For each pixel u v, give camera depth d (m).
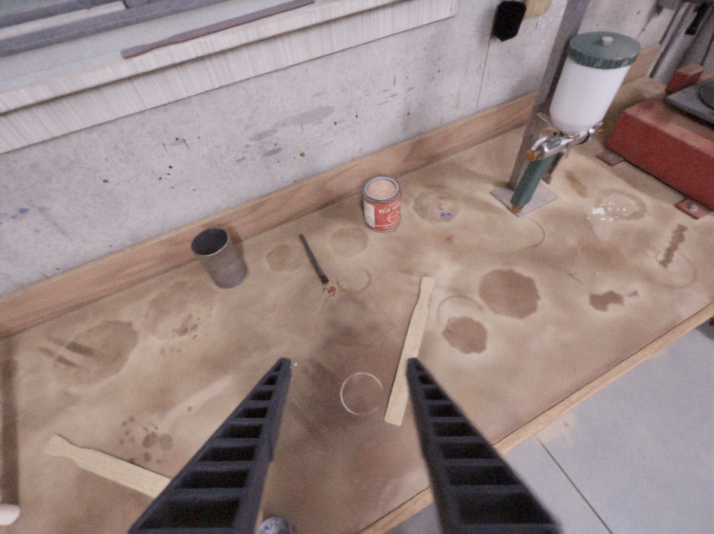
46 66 0.504
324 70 0.684
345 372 0.646
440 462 0.123
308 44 0.626
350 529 0.509
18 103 0.478
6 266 0.661
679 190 0.833
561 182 0.897
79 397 0.654
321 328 0.702
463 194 0.897
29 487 0.571
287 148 0.763
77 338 0.729
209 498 0.111
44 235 0.655
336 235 0.846
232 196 0.781
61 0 0.550
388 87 0.774
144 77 0.549
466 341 0.664
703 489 1.238
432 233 0.828
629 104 1.076
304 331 0.701
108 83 0.534
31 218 0.625
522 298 0.710
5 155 0.547
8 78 0.491
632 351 0.631
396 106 0.818
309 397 0.624
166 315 0.746
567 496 1.254
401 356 0.652
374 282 0.758
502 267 0.757
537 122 0.732
